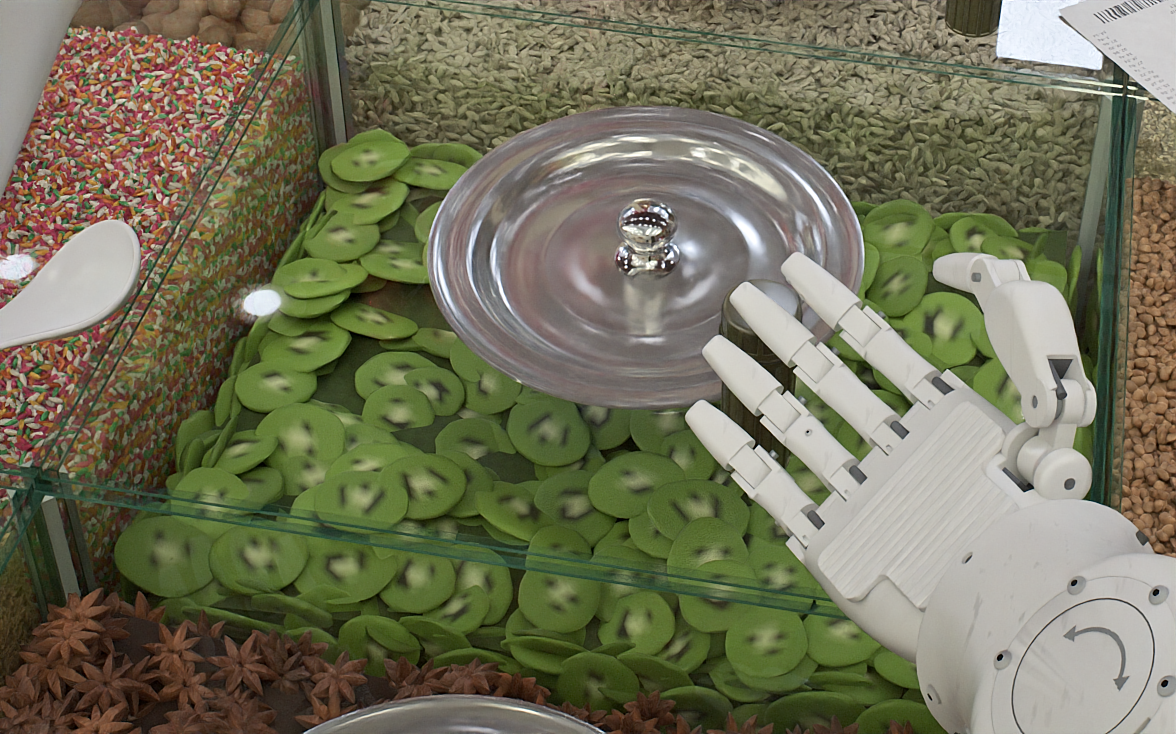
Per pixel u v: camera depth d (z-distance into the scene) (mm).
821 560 664
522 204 957
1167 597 517
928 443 669
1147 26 1064
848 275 915
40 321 865
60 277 877
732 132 987
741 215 957
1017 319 645
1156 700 498
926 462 665
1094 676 515
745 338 777
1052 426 637
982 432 656
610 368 880
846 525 668
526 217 952
